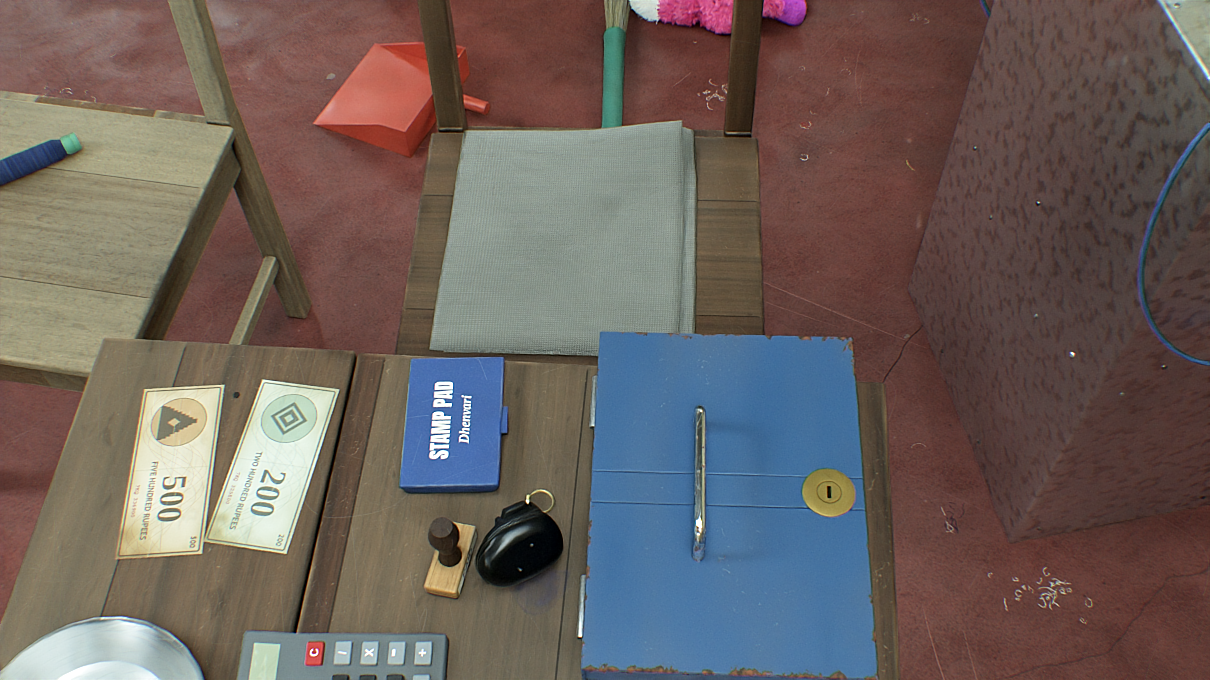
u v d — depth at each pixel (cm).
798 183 212.3
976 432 180.4
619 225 150.2
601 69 228.4
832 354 92.5
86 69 231.8
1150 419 149.9
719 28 229.3
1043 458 158.7
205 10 151.2
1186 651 166.0
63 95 228.3
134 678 89.3
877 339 194.5
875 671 79.3
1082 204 137.0
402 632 90.9
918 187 211.2
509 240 149.3
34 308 146.2
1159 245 122.8
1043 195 146.1
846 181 212.3
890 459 182.9
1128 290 130.3
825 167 214.1
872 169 213.6
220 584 93.3
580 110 222.9
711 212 151.6
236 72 230.4
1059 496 164.4
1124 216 128.5
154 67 231.7
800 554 83.8
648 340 93.6
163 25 237.9
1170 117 117.0
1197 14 114.1
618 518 85.6
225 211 212.1
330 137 220.8
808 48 230.1
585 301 144.0
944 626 168.7
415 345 142.0
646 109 222.6
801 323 196.5
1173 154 117.6
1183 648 166.2
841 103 222.3
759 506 85.9
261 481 97.9
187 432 100.5
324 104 225.3
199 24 150.4
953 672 165.2
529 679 88.8
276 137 221.2
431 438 97.9
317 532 96.2
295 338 197.3
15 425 189.8
